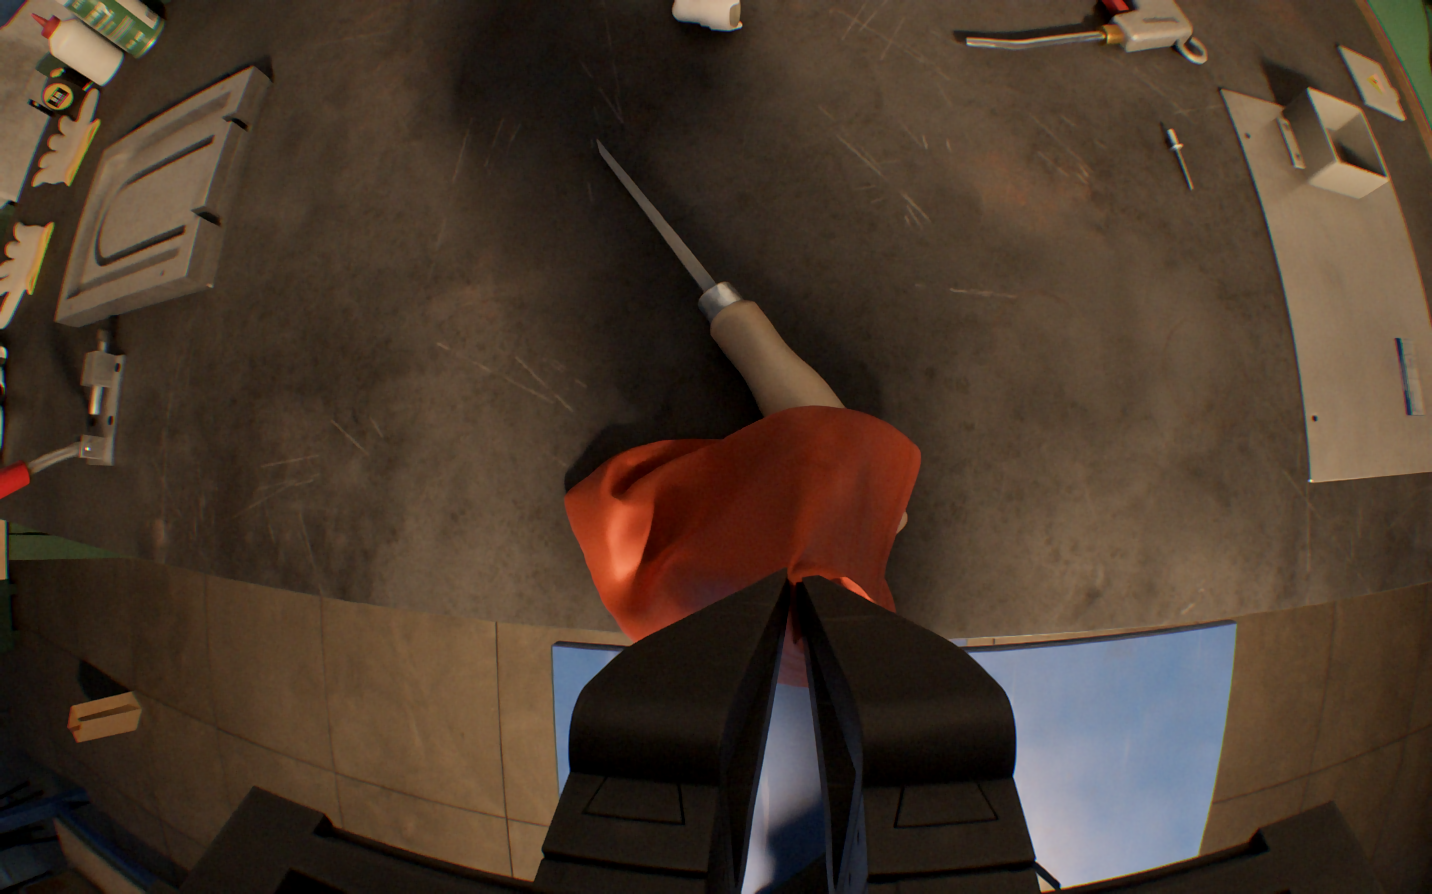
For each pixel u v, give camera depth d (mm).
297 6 381
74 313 346
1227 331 266
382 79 349
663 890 53
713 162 309
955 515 277
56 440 373
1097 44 291
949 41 301
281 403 329
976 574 273
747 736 103
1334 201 257
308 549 316
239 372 337
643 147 315
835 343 292
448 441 311
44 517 368
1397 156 251
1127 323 275
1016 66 295
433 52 345
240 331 341
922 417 284
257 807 58
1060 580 267
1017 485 275
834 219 298
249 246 349
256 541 323
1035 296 282
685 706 69
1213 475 261
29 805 1001
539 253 315
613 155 317
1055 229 284
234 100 337
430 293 321
